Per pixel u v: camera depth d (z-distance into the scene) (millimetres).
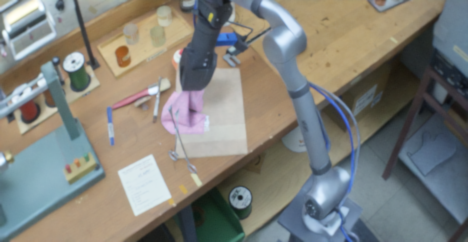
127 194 1122
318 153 928
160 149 1210
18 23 1014
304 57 1419
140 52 1427
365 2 1598
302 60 1411
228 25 1511
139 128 1252
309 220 1050
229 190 1895
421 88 1650
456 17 1287
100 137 1233
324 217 980
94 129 1250
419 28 1520
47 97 1253
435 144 1973
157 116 1278
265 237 1971
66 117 1112
